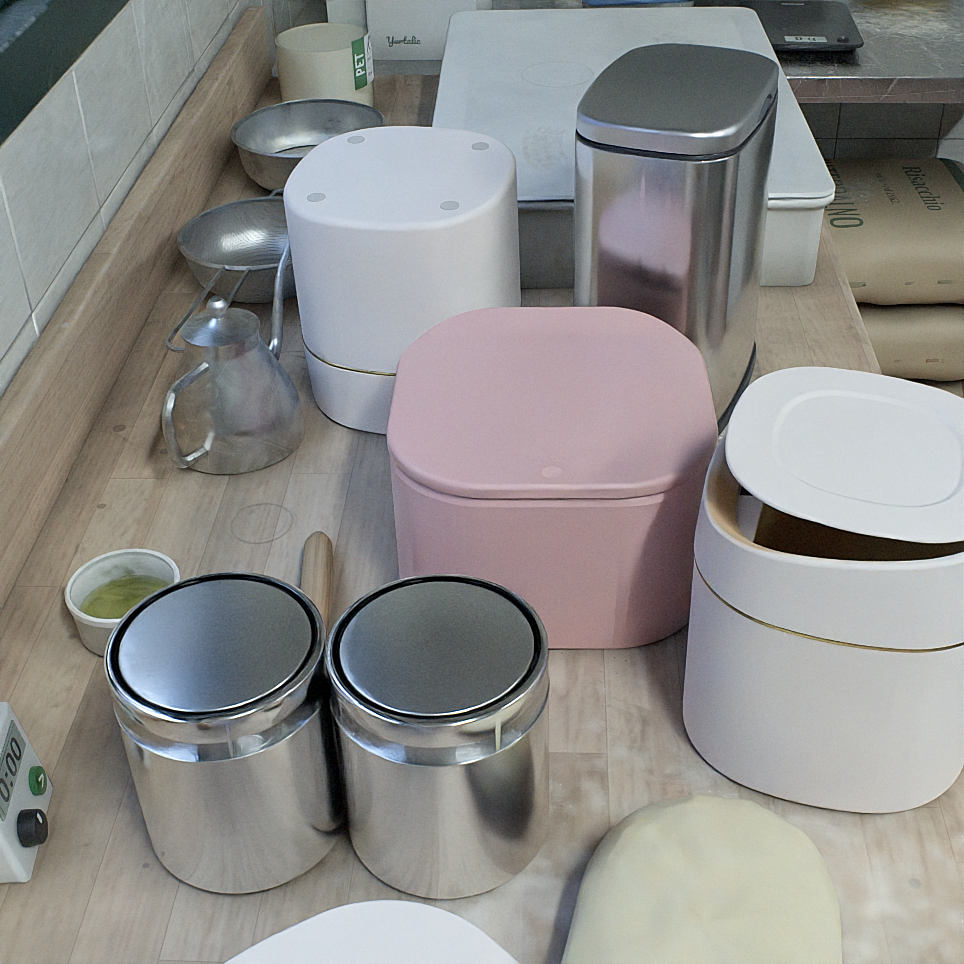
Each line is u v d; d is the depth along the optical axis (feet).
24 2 3.726
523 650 2.349
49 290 3.754
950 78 6.180
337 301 3.515
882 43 6.575
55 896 2.528
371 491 3.553
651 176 3.242
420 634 2.377
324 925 1.652
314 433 3.782
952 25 6.789
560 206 4.224
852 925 2.429
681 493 2.829
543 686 2.342
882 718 2.462
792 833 2.432
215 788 2.332
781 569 2.346
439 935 1.643
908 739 2.492
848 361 4.018
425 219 3.345
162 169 4.516
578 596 2.945
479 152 3.637
